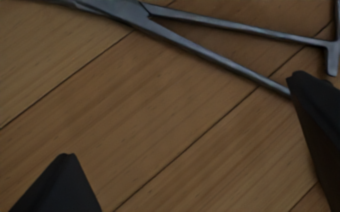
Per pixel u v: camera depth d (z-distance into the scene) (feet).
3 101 0.569
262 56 0.688
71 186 0.255
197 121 0.644
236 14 0.684
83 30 0.613
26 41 0.588
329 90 0.215
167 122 0.630
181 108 0.639
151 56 0.636
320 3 0.734
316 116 0.200
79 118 0.596
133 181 0.606
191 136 0.638
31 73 0.585
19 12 0.590
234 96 0.665
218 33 0.671
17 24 0.587
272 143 0.674
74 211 0.247
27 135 0.573
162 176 0.618
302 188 0.679
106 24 0.623
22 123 0.573
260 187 0.659
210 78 0.658
